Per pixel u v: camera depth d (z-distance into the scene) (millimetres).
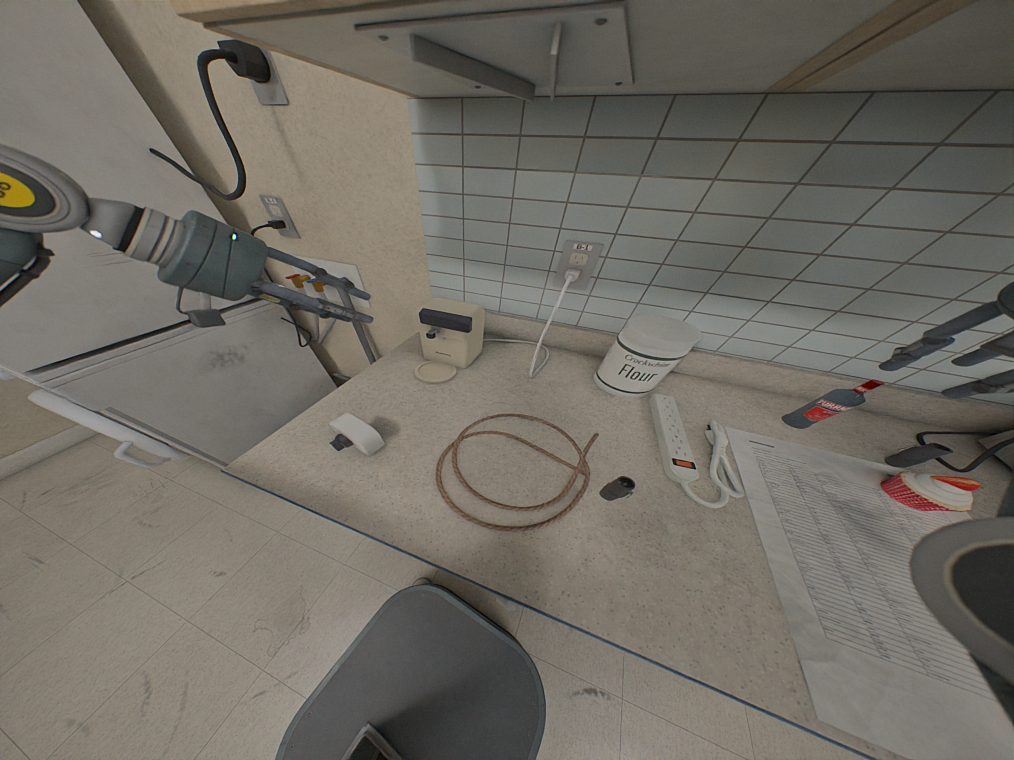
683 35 203
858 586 321
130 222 235
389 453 442
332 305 374
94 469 1190
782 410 562
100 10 500
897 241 383
